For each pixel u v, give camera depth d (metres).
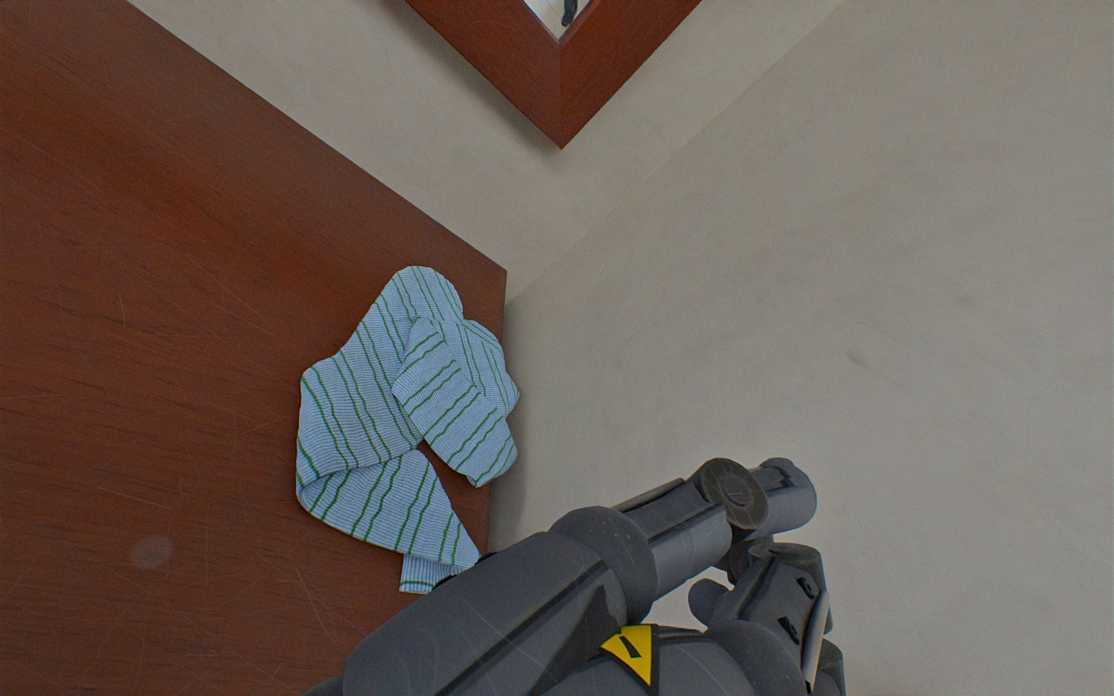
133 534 0.187
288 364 0.271
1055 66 0.221
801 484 0.092
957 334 0.195
